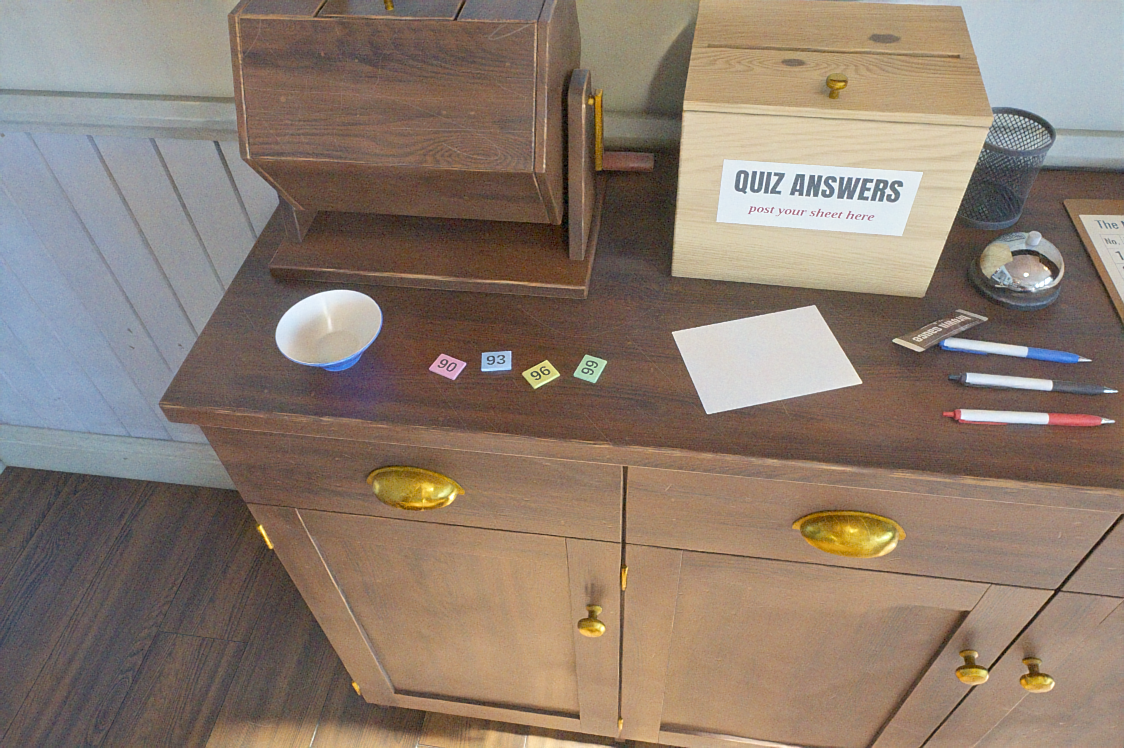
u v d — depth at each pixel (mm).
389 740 1431
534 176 716
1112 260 833
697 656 1076
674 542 855
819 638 985
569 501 827
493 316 828
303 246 888
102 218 1262
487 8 688
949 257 853
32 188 1237
